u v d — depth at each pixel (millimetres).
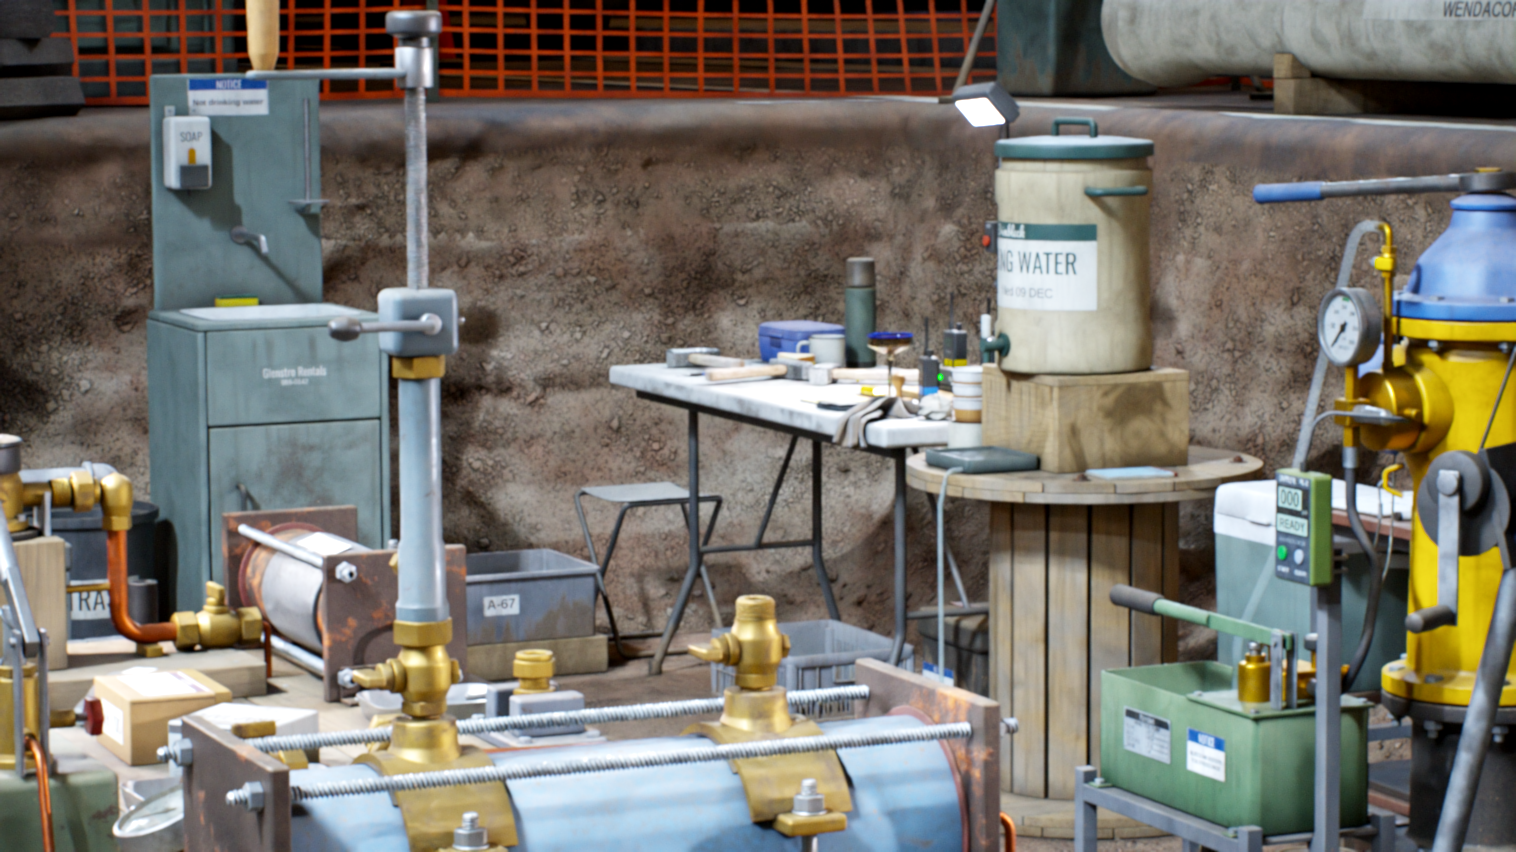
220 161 9352
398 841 2917
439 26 2933
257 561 4694
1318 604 5278
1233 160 9175
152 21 10909
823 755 3076
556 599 9446
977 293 10320
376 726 4006
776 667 3102
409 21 2918
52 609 4365
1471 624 5402
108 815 3357
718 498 9762
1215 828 5376
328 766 4018
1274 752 5306
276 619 4611
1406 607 6980
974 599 9691
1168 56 10079
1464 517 5068
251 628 4507
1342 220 8763
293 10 10760
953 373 8033
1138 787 5585
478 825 2936
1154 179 9507
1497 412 5355
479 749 3005
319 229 9472
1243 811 5325
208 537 8994
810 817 3015
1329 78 9561
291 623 4551
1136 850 7523
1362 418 5334
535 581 9418
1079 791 5694
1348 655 6940
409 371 2949
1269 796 5309
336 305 9425
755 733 3083
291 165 9426
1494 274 5344
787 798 3040
